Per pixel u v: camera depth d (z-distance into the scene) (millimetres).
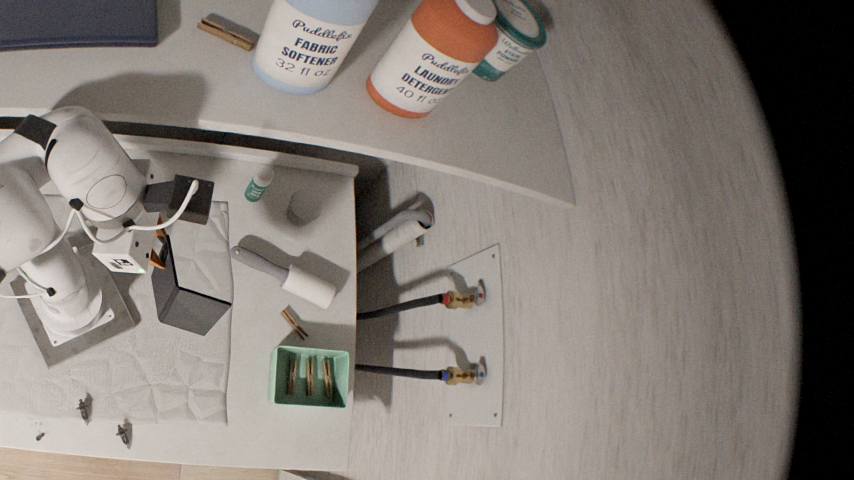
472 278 875
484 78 586
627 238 464
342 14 422
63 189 502
